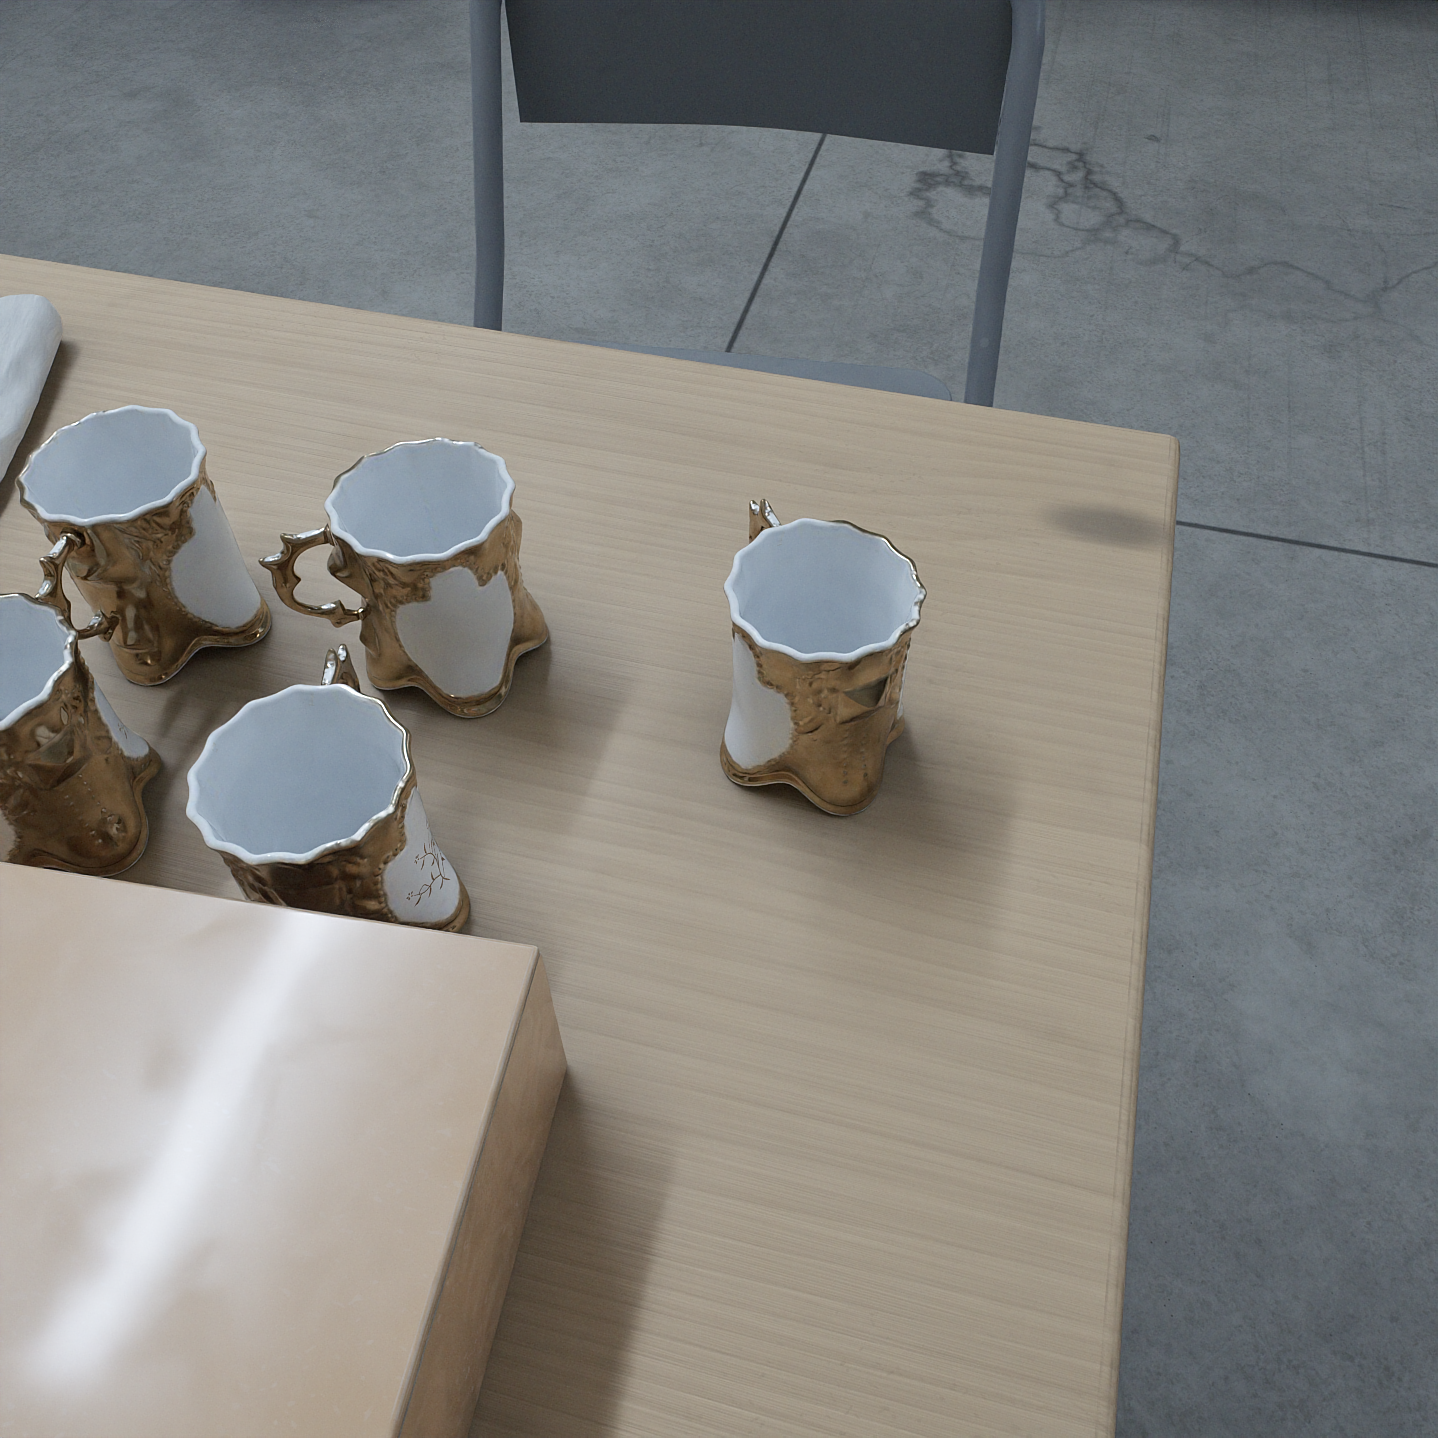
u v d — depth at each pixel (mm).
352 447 547
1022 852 414
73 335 601
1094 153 2185
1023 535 509
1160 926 1237
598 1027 377
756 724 406
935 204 2084
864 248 2003
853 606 423
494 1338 324
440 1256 269
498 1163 302
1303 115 2264
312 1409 251
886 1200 345
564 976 388
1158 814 1320
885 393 568
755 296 1922
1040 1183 347
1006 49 883
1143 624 478
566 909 402
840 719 391
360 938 317
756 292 1929
